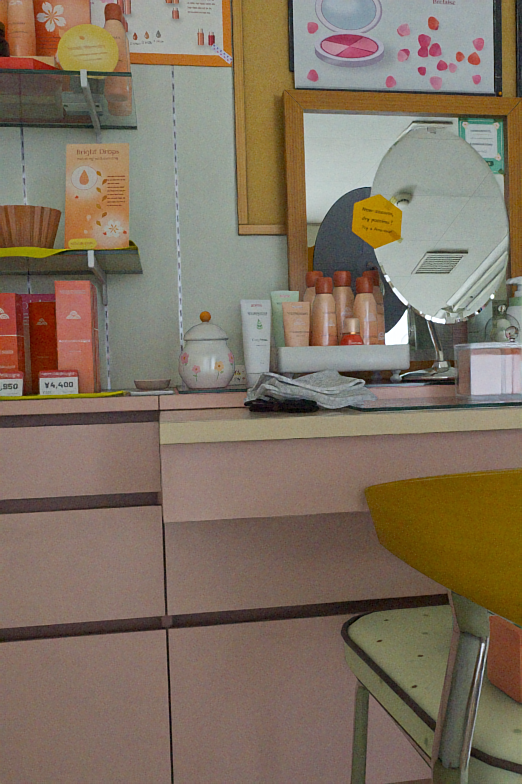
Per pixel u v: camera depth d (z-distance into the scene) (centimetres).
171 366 150.3
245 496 96.9
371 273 135.0
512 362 113.1
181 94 147.9
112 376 148.6
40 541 114.4
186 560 118.0
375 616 98.2
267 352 119.6
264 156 151.2
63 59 120.6
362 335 129.2
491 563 60.7
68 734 116.6
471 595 63.1
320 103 147.9
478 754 65.3
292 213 147.3
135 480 116.2
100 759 117.6
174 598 118.1
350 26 151.3
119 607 116.8
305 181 147.7
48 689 115.8
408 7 153.0
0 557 113.6
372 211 127.8
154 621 122.2
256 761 121.5
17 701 115.1
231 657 120.0
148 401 114.4
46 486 114.1
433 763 64.3
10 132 143.3
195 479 95.7
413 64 153.7
